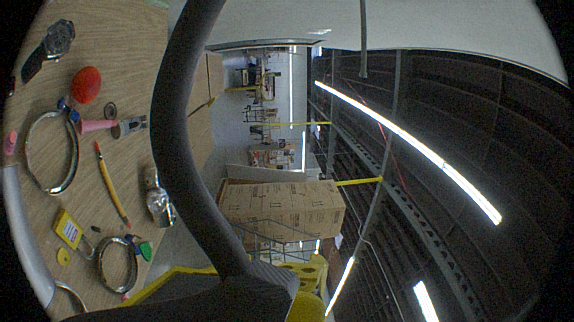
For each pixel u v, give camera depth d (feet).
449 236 9.381
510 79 3.829
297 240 12.121
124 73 0.791
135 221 0.899
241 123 22.546
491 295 3.427
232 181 14.035
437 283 9.193
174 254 5.209
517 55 1.113
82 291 0.246
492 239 5.289
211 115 11.104
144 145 1.107
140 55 0.924
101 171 0.633
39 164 0.194
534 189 2.605
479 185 7.275
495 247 4.825
